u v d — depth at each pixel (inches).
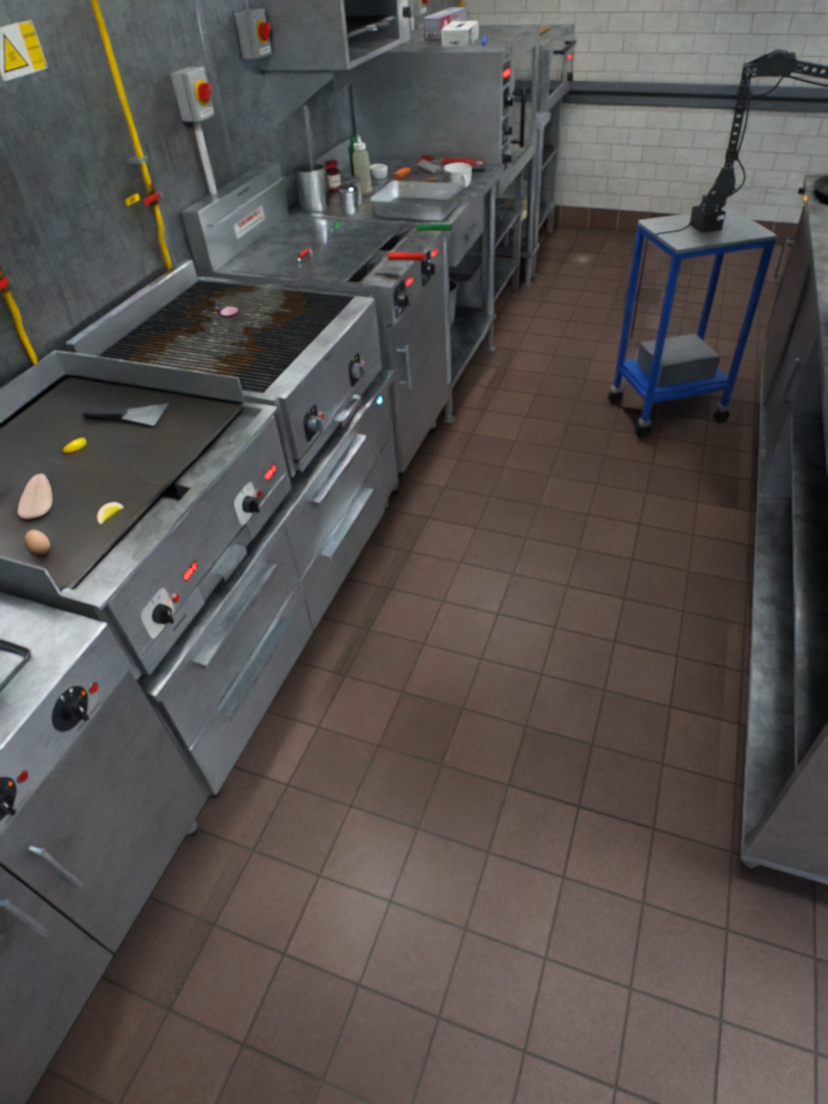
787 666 77.89
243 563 69.00
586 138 175.17
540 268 173.56
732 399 127.73
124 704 55.24
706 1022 59.71
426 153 126.26
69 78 69.94
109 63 72.87
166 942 66.86
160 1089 58.37
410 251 95.18
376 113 124.42
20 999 50.40
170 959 65.75
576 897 67.84
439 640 91.58
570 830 72.64
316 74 97.22
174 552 58.02
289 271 92.38
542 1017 60.77
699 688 84.06
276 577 75.10
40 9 65.21
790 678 76.74
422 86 118.78
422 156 124.48
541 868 70.04
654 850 70.63
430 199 109.50
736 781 75.44
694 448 117.84
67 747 49.49
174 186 87.57
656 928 65.38
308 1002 62.61
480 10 164.02
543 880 69.18
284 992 63.29
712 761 77.20
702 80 158.50
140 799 59.87
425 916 67.38
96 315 80.22
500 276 154.65
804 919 65.08
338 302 85.24
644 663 87.15
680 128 166.57
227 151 95.64
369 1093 57.51
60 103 69.64
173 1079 58.85
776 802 56.82
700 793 74.64
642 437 120.49
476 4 163.46
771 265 168.24
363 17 104.76
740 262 170.30
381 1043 60.04
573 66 165.44
